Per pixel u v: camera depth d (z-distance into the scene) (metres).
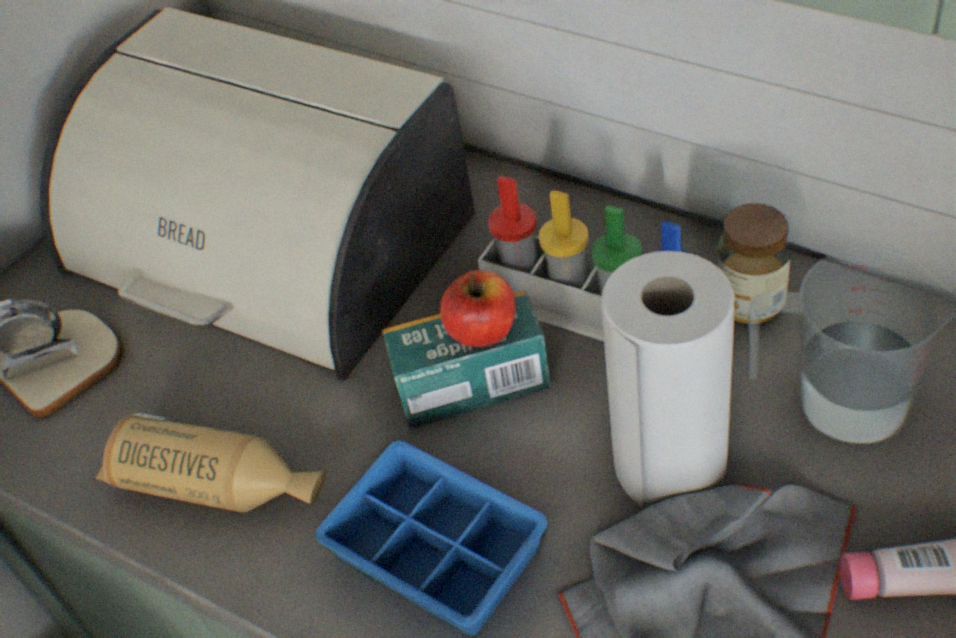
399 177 1.119
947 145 1.037
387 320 1.179
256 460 1.013
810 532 0.985
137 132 1.176
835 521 0.990
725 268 1.103
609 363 0.916
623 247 1.094
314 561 1.004
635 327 0.863
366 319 1.141
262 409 1.123
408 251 1.177
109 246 1.201
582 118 1.245
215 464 1.005
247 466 1.007
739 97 1.117
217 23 1.259
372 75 1.173
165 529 1.038
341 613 0.969
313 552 1.011
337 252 1.075
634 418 0.923
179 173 1.149
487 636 0.945
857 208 1.140
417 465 1.032
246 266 1.124
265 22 1.402
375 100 1.144
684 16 1.082
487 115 1.318
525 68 1.235
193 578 1.002
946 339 1.119
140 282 1.208
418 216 1.175
